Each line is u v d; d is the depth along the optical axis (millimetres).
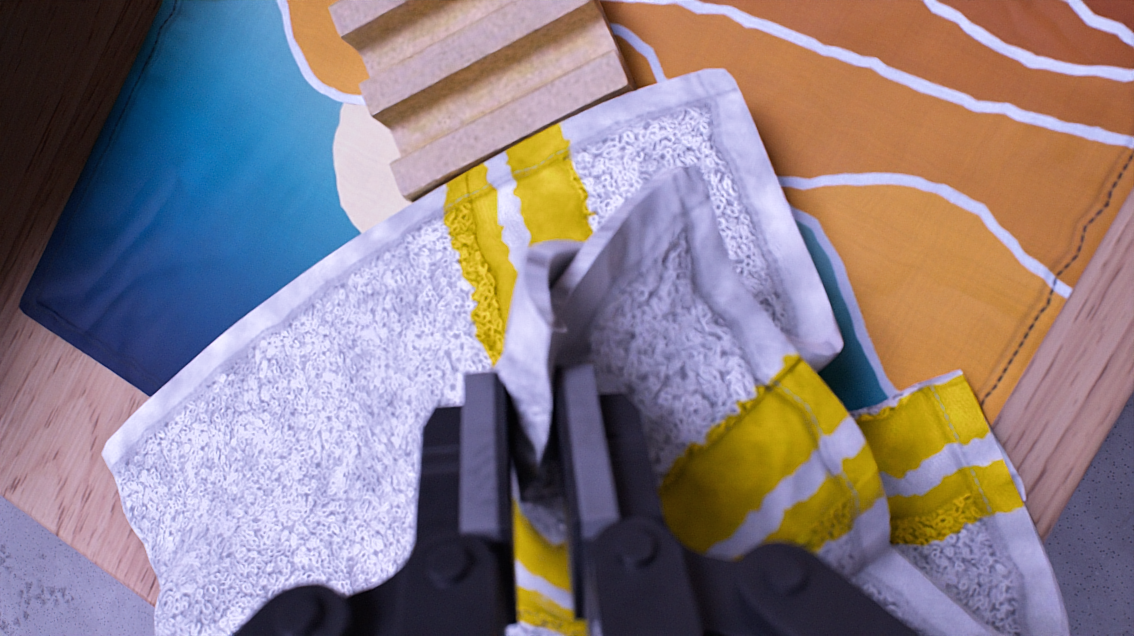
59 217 352
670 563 117
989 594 256
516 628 198
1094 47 264
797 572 114
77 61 354
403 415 268
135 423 330
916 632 108
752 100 287
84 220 348
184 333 335
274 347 306
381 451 276
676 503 176
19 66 360
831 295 279
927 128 274
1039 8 268
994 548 255
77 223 349
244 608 276
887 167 276
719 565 123
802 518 193
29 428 352
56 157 354
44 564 1259
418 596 114
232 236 332
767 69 287
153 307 339
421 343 263
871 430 260
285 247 326
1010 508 253
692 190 187
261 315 309
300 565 280
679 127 250
